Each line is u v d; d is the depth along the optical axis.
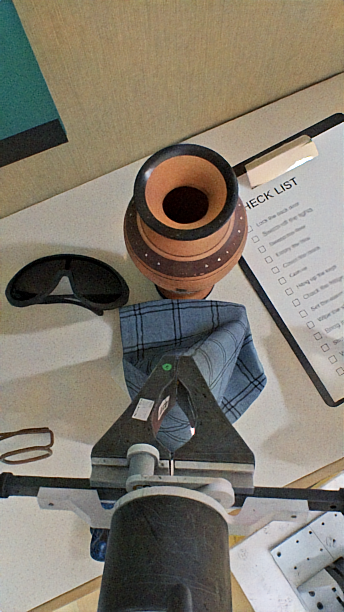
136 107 0.502
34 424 0.516
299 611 0.833
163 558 0.175
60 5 0.355
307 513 0.213
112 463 0.228
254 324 0.532
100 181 0.587
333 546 0.847
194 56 0.468
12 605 0.472
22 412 0.520
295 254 0.546
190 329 0.513
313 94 0.604
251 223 0.558
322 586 0.784
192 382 0.270
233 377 0.513
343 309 0.527
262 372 0.500
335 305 0.529
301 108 0.599
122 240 0.565
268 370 0.519
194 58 0.471
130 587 0.170
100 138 0.524
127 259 0.559
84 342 0.536
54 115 0.378
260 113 0.600
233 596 1.261
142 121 0.529
